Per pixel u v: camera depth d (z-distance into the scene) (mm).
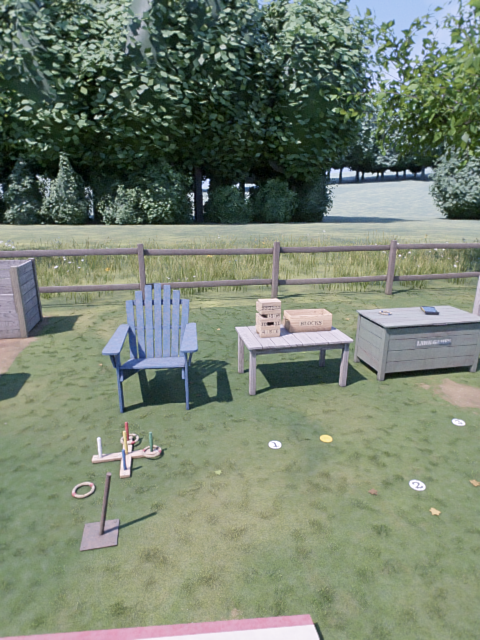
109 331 5438
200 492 2439
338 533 2144
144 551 2026
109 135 27620
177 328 3836
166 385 3854
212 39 26619
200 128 28441
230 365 4336
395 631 1656
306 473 2617
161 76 24851
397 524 2207
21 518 2230
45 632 1642
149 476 2569
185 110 28422
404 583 1865
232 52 27988
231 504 2338
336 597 1797
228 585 1849
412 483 2520
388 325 3800
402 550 2042
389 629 1663
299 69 29404
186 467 2668
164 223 30311
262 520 2228
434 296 7587
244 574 1904
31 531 2143
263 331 3722
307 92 29765
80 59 27183
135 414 3326
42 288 6457
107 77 25630
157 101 26909
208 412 3366
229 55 26331
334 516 2251
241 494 2425
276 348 3595
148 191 29294
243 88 28694
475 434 3073
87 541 2073
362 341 4269
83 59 27257
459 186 41356
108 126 27269
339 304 6966
